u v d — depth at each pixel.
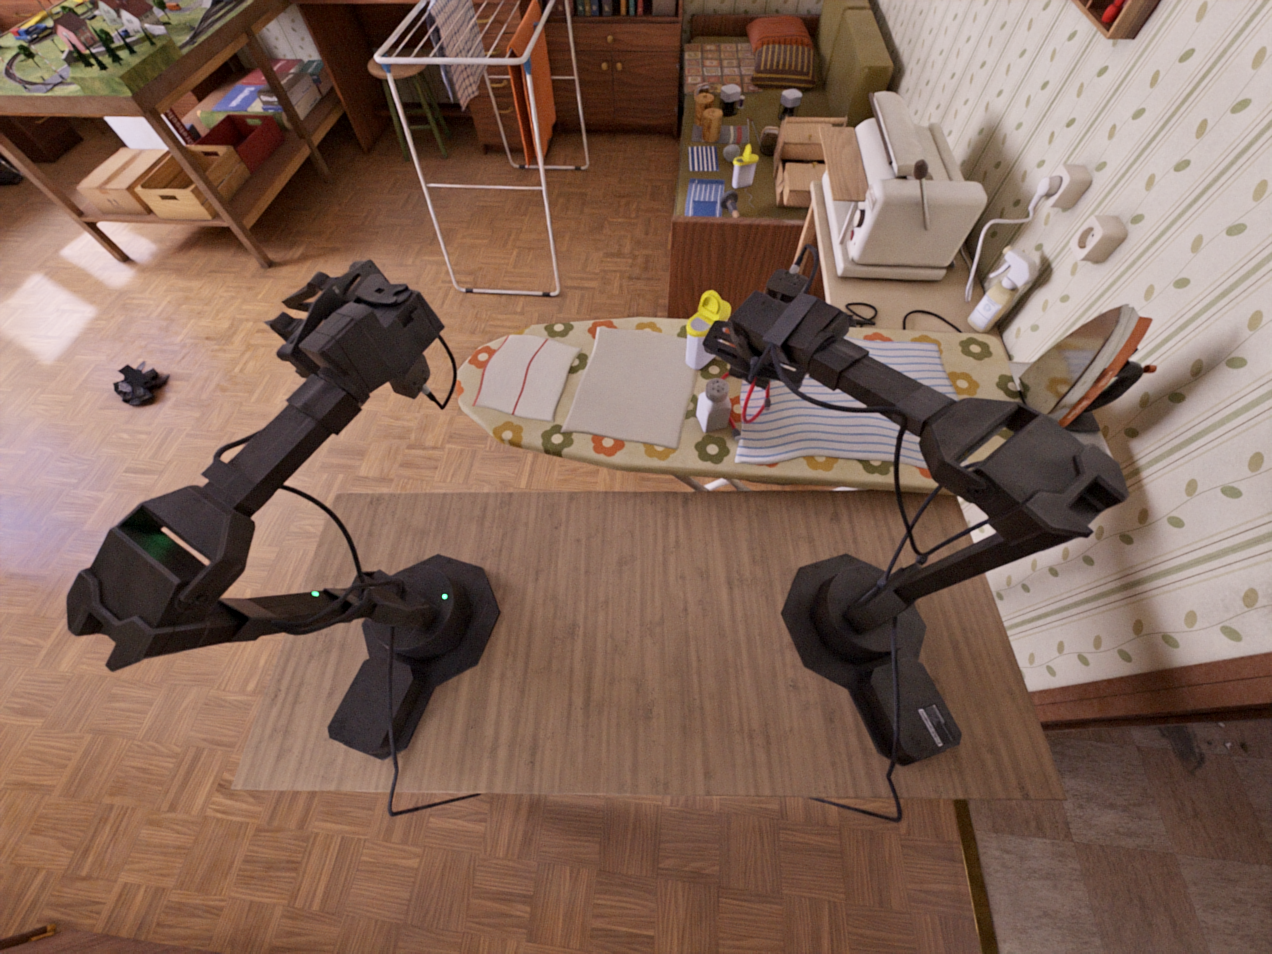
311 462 1.930
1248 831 1.269
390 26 2.935
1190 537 0.750
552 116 2.154
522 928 1.214
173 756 1.425
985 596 0.771
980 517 1.254
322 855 1.298
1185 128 0.803
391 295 0.461
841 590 0.700
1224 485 0.709
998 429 0.422
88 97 1.827
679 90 3.067
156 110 1.953
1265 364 0.670
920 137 1.334
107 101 1.833
